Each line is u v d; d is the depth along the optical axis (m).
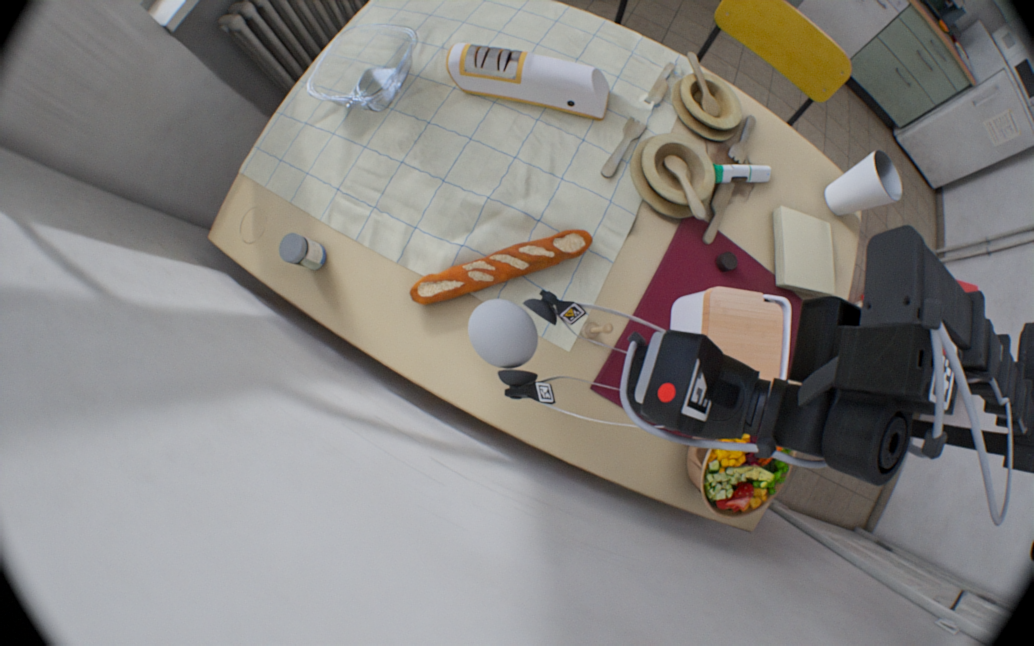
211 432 0.177
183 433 0.154
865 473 0.099
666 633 0.192
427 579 0.177
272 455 0.205
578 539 0.323
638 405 0.254
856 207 0.416
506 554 0.246
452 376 0.465
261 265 0.479
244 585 0.096
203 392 0.207
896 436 0.098
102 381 0.118
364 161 0.488
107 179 0.356
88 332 0.131
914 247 0.092
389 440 0.347
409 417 0.442
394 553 0.187
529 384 0.335
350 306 0.473
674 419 0.164
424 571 0.184
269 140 0.495
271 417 0.249
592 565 0.278
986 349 0.087
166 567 0.070
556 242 0.454
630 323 0.464
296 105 0.500
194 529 0.102
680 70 0.492
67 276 0.137
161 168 0.500
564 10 0.508
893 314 0.102
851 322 0.149
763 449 0.166
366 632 0.114
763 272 0.468
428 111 0.493
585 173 0.483
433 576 0.183
